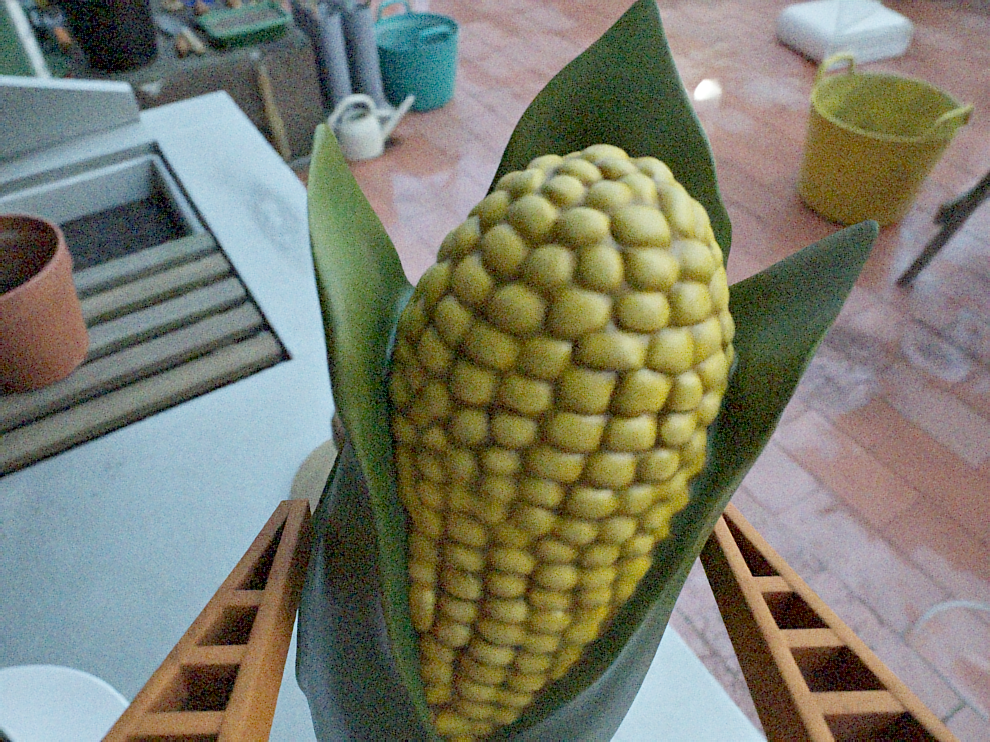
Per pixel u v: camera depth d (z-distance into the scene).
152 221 0.800
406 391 0.083
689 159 0.095
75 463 0.505
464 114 2.674
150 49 2.097
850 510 1.496
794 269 0.088
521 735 0.096
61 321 0.537
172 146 0.799
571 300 0.071
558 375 0.073
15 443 0.522
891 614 1.342
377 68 2.468
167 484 0.491
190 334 0.597
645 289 0.072
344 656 0.102
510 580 0.083
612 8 3.335
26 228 0.558
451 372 0.078
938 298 1.936
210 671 0.087
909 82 2.157
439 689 0.094
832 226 2.164
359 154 2.437
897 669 1.274
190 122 0.835
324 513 0.119
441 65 2.576
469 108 2.705
